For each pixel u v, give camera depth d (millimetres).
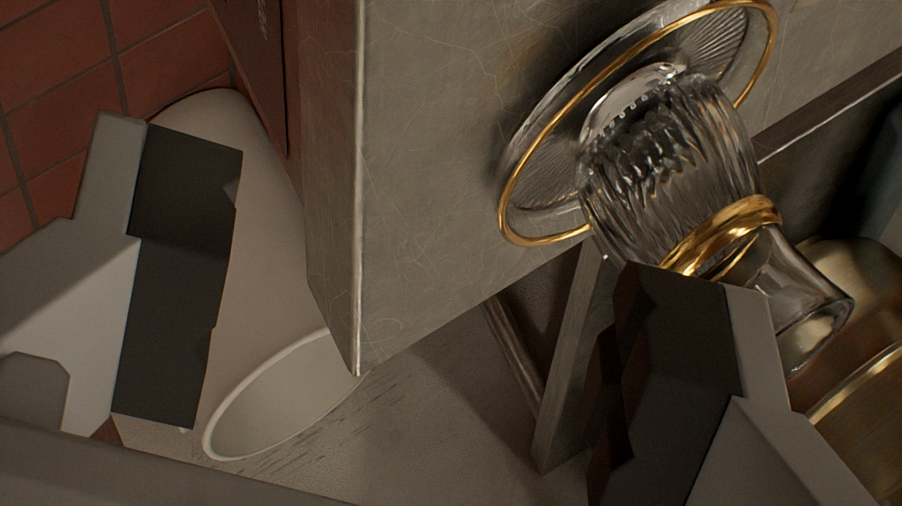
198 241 153
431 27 462
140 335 157
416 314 618
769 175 2049
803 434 160
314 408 2464
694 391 161
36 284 142
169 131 163
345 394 2452
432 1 451
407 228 555
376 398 2575
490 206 580
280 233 2292
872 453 2012
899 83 2066
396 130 497
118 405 161
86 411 156
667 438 164
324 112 511
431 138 514
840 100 2027
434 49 472
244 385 2214
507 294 2647
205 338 161
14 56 2070
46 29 2066
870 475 2011
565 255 2676
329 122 509
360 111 477
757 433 159
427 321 630
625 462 166
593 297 2023
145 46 2216
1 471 116
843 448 2028
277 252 2275
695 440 164
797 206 2216
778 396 163
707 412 163
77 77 2183
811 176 2150
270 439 2441
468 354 2609
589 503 172
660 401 162
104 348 153
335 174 528
